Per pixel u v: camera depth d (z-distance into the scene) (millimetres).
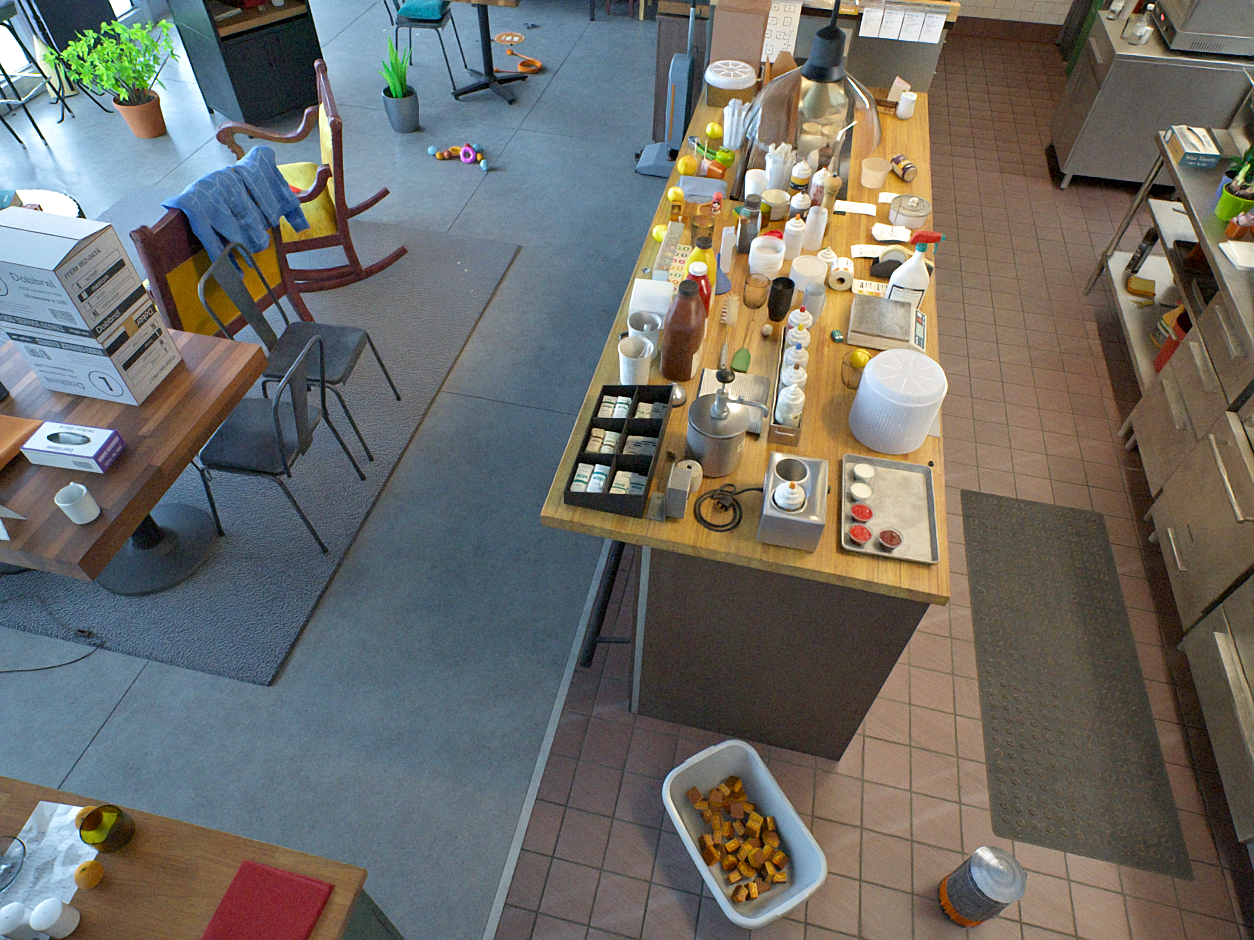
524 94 6101
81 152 5337
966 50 6830
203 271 3391
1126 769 2739
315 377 3274
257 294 3790
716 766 2611
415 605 3101
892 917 2425
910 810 2634
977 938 2395
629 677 2638
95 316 2484
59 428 2548
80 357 2593
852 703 2422
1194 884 2512
